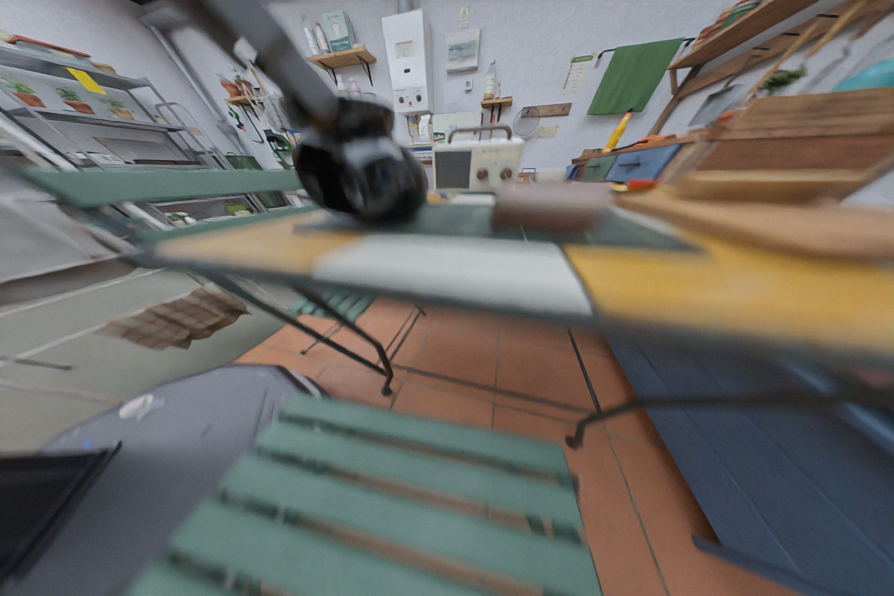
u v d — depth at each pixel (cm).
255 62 14.8
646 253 11.7
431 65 151.5
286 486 18.8
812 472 26.8
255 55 175.1
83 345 82.8
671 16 115.2
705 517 39.8
